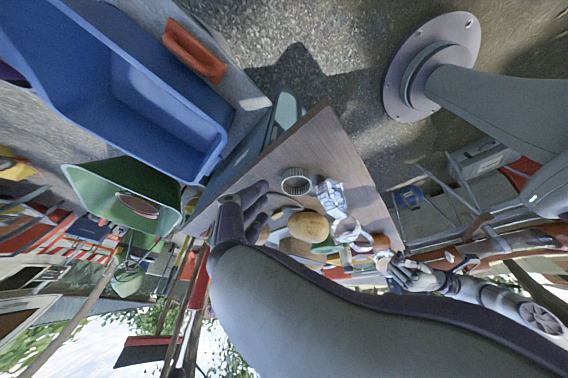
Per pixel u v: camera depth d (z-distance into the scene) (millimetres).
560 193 250
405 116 836
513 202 672
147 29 279
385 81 694
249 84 392
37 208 1905
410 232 1581
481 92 392
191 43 284
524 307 193
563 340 176
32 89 262
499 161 916
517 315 197
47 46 208
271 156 207
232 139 536
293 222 298
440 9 484
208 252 428
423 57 559
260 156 226
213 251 55
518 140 317
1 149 1023
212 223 380
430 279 286
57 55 221
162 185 781
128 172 660
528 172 1012
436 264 1009
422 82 609
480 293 250
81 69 261
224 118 368
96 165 548
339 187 245
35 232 1856
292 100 625
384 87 717
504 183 1106
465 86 440
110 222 2342
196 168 518
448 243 1291
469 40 519
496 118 357
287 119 440
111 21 213
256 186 129
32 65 209
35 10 186
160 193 739
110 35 200
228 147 565
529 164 1019
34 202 1906
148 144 420
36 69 214
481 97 391
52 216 1988
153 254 2451
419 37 538
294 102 639
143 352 495
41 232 1892
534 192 294
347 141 186
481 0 456
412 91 645
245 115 464
